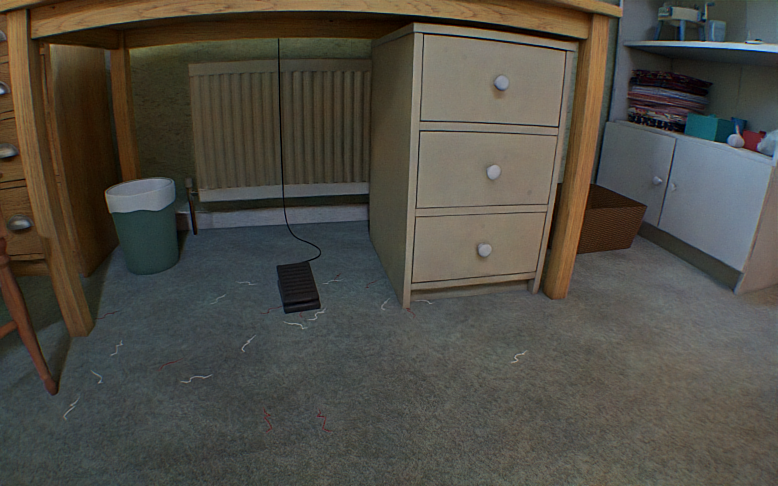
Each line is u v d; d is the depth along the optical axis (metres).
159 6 0.607
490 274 1.003
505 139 0.874
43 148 0.645
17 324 0.540
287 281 0.996
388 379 0.749
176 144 1.322
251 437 0.599
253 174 1.328
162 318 0.895
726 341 0.820
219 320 0.906
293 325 0.904
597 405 0.669
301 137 1.317
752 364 0.727
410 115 0.817
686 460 0.524
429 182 0.876
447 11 0.720
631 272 1.190
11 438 0.496
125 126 1.093
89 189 1.080
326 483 0.529
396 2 0.696
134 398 0.646
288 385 0.721
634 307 0.991
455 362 0.798
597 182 1.680
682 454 0.537
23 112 0.594
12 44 0.540
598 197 1.554
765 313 0.927
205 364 0.757
